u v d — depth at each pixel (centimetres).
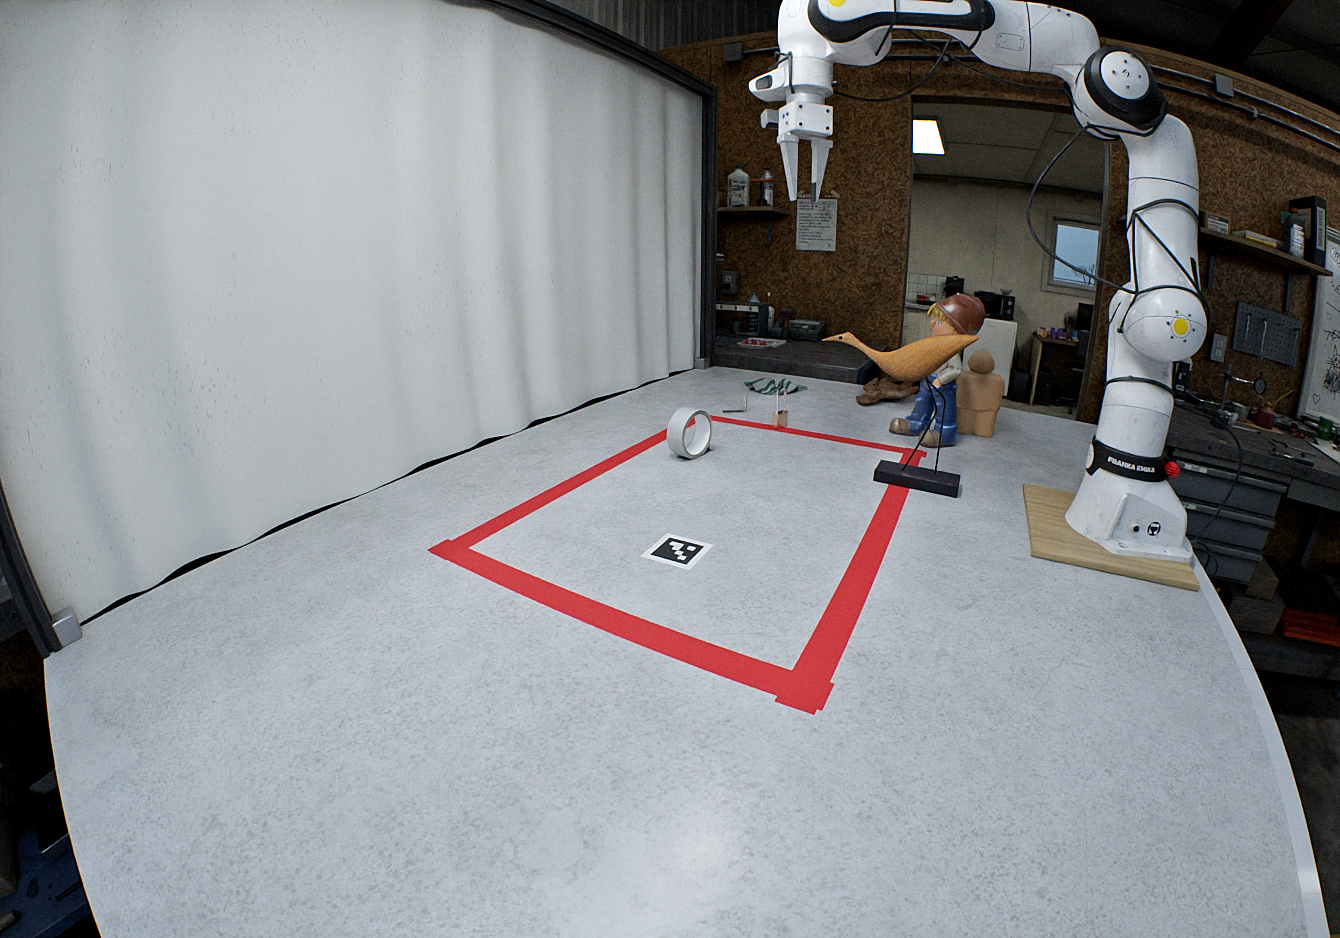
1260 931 13.7
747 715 43.9
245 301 61.9
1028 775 34.9
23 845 38.6
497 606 58.0
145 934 14.9
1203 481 125.2
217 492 62.2
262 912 21.5
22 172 24.3
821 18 57.7
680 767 38.7
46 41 18.4
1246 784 26.5
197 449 58.7
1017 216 509.3
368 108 69.8
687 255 166.9
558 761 38.8
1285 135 111.1
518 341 114.0
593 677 48.1
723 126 246.3
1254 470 113.1
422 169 82.4
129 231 43.1
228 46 44.8
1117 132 52.5
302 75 56.7
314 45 56.2
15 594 30.6
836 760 38.9
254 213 59.0
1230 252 150.3
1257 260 143.2
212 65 44.2
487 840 31.4
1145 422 59.8
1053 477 94.0
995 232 530.3
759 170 246.5
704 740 41.3
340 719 40.0
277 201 61.4
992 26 51.0
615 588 62.1
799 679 47.9
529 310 116.5
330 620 53.0
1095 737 37.0
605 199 128.1
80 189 33.7
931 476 88.8
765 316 245.8
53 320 35.5
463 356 102.1
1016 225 513.4
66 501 41.1
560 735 41.3
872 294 242.0
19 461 33.4
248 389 65.5
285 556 64.8
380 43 66.7
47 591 37.7
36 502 36.3
